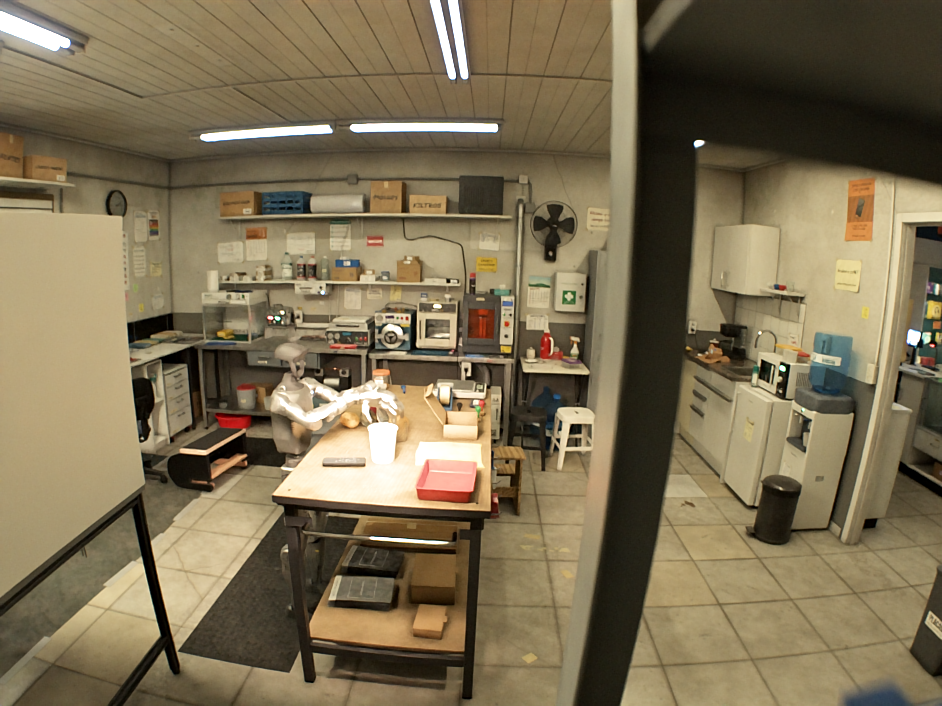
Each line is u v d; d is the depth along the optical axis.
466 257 5.102
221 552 2.940
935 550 2.793
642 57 0.163
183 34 1.963
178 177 5.091
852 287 3.118
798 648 2.133
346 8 1.855
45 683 1.727
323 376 5.035
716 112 0.183
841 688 1.831
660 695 1.953
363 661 2.170
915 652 1.908
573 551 3.129
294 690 1.960
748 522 3.412
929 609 1.876
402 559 2.590
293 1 1.761
